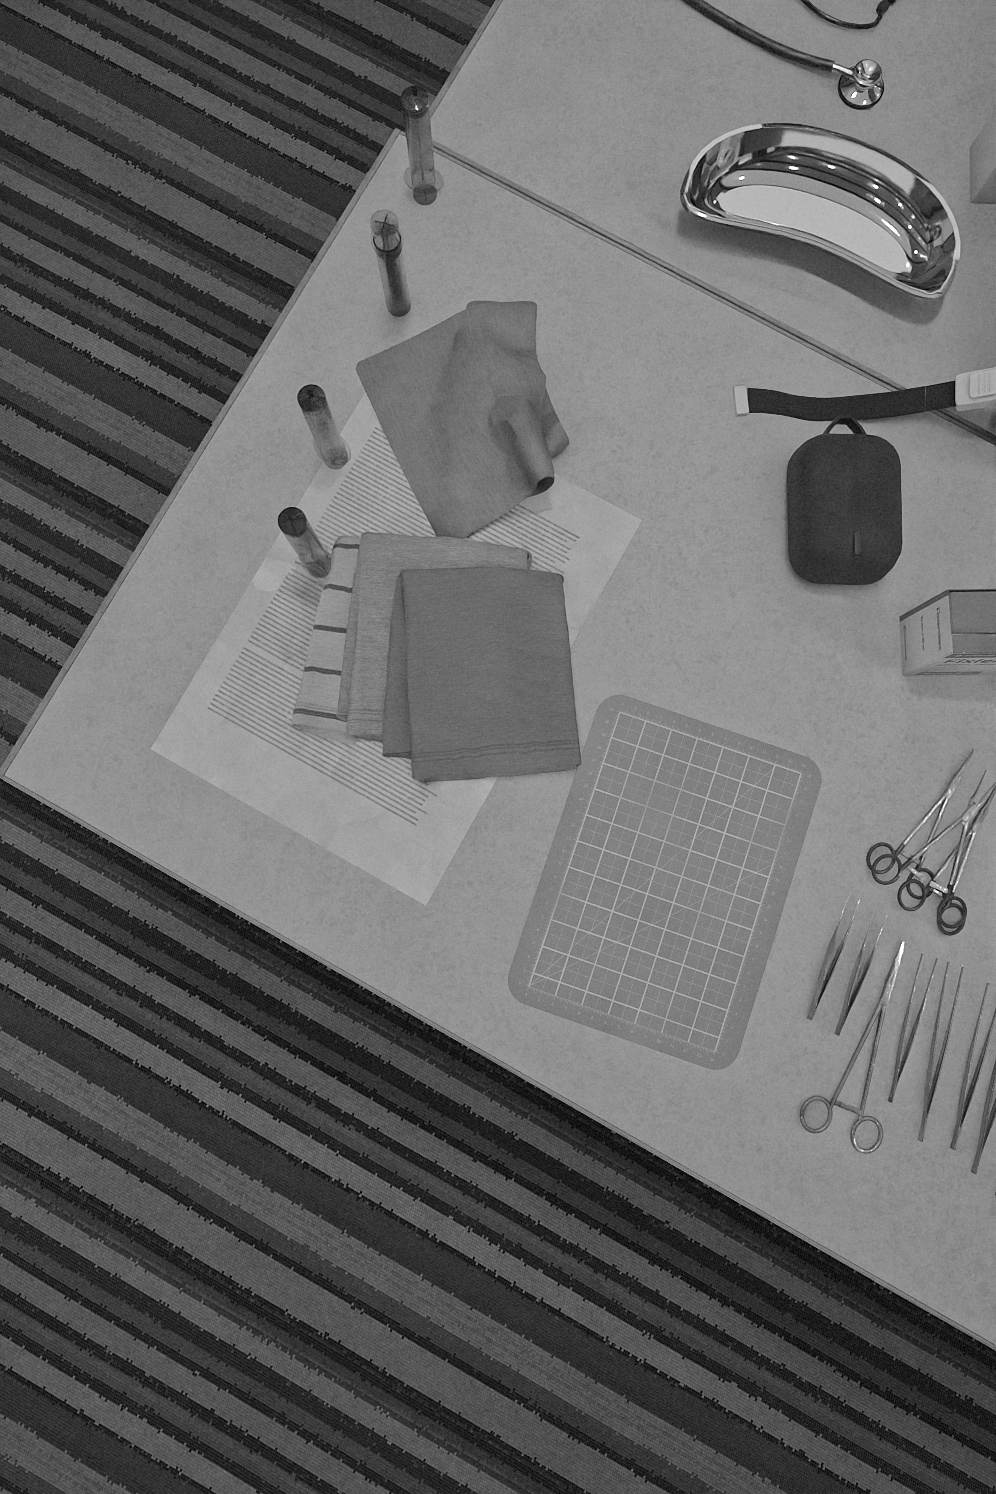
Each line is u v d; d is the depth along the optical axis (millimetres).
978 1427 1549
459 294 969
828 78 995
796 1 1004
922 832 913
